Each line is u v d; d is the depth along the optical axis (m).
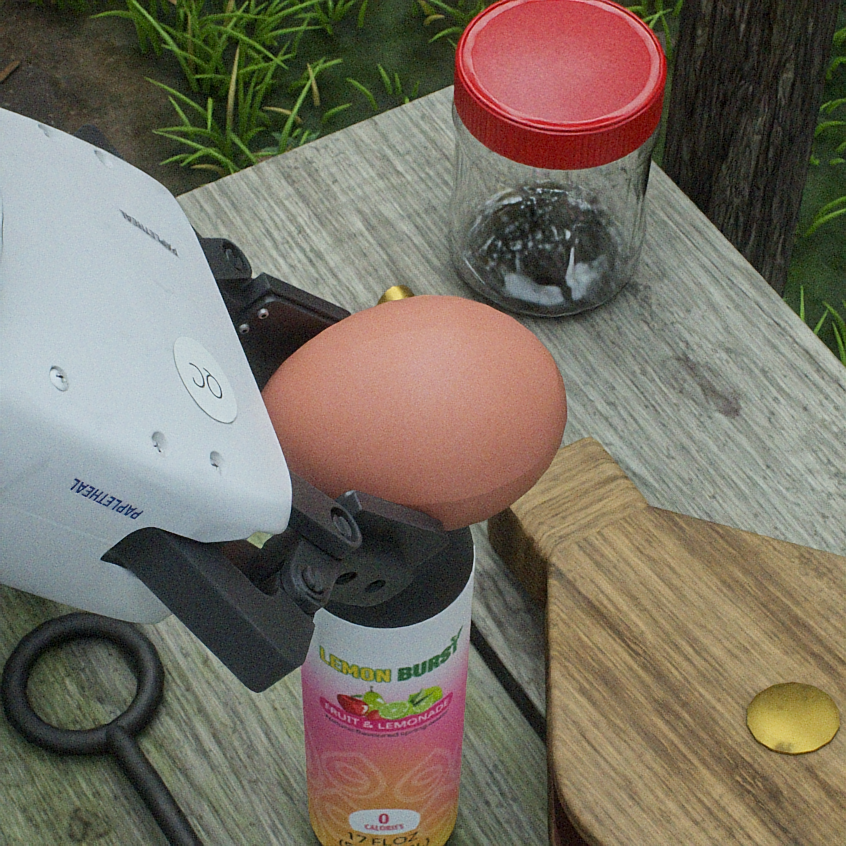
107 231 0.441
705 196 0.964
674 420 0.871
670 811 0.685
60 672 0.786
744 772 0.695
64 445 0.394
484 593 0.815
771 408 0.877
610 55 0.838
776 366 0.891
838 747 0.699
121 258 0.438
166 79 1.911
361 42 1.950
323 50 1.941
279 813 0.753
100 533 0.416
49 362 0.395
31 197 0.421
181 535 0.429
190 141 1.794
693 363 0.890
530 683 0.791
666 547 0.778
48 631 0.786
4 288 0.393
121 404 0.408
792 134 0.936
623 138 0.823
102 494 0.407
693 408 0.876
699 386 0.883
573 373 0.885
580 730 0.715
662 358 0.892
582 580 0.769
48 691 0.780
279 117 1.885
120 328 0.421
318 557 0.472
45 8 1.966
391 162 0.957
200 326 0.454
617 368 0.887
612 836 0.680
